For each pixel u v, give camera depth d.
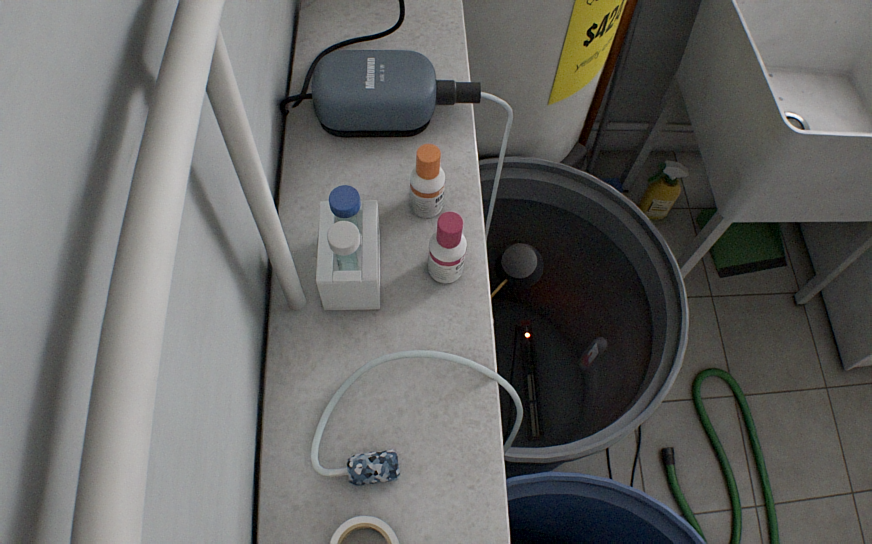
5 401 0.182
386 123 0.647
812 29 1.433
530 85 1.059
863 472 1.599
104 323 0.211
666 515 0.905
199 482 0.371
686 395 1.700
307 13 0.762
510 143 1.192
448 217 0.531
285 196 0.636
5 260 0.185
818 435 1.649
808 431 1.655
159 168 0.238
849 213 1.326
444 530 0.494
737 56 1.207
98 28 0.249
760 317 1.817
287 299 0.560
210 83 0.322
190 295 0.373
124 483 0.186
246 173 0.393
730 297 1.846
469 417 0.538
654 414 1.674
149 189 0.233
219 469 0.415
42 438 0.202
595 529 1.108
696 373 1.731
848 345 1.704
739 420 1.668
